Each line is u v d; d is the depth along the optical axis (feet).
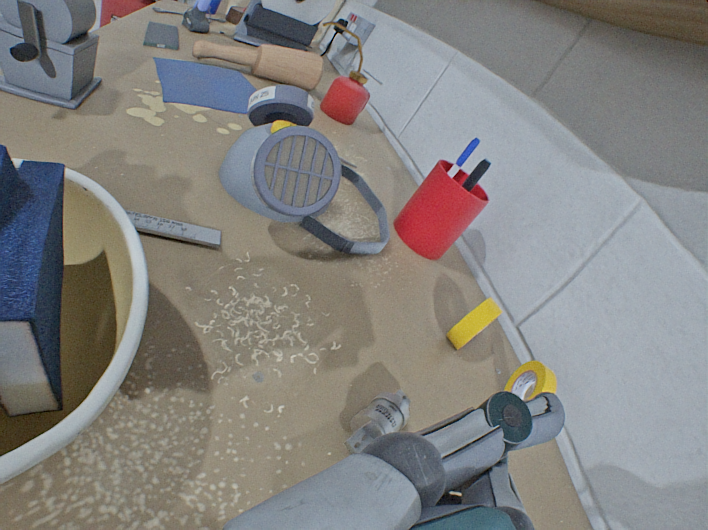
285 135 0.890
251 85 1.827
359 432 0.685
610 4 0.910
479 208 1.302
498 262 1.487
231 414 0.630
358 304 1.040
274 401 0.698
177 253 0.818
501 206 1.509
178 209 0.916
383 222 1.393
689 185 0.787
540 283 1.291
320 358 0.837
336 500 0.181
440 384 0.983
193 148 1.143
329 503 0.179
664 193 0.857
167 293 0.730
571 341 1.131
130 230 0.526
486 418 0.277
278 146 0.897
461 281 1.475
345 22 2.970
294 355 0.801
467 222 1.347
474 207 1.286
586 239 1.134
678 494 0.697
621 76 0.986
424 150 2.024
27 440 0.342
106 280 0.560
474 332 1.021
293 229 1.123
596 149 1.106
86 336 0.533
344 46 3.330
